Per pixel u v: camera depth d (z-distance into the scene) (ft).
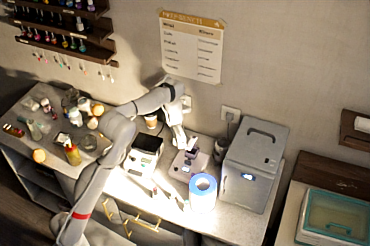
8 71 6.651
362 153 4.094
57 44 5.053
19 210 6.889
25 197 7.157
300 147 4.504
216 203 4.227
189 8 3.893
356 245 3.401
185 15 3.969
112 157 3.269
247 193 3.857
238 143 3.889
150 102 3.699
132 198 4.313
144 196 4.336
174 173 4.463
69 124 5.384
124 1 4.230
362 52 3.291
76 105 5.486
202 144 5.011
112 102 5.692
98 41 4.409
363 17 3.067
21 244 6.262
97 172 3.232
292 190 4.463
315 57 3.579
